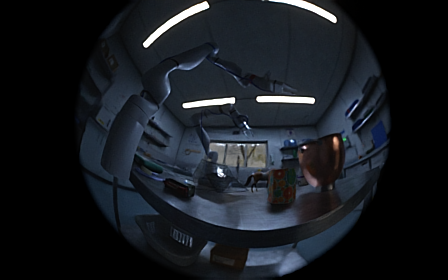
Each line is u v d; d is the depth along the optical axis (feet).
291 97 5.771
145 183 0.444
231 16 2.247
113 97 2.397
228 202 0.707
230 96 6.730
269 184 0.839
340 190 0.266
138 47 2.533
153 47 3.049
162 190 0.512
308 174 0.715
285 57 3.640
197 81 5.745
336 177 0.423
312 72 3.765
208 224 0.269
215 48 1.339
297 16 1.419
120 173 0.221
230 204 0.648
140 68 4.107
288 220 0.251
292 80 4.732
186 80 5.662
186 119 10.174
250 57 4.103
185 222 0.267
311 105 6.017
